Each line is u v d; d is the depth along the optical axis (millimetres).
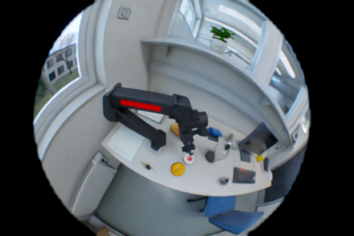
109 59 271
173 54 545
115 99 187
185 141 318
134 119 282
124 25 177
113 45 231
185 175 381
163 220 405
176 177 365
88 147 313
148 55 567
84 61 187
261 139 340
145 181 797
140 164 375
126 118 252
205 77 581
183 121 242
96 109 340
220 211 290
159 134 363
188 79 629
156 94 223
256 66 294
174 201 657
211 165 444
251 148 437
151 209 515
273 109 368
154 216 437
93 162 314
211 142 586
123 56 349
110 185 581
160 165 400
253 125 624
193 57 512
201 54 472
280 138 393
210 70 532
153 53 582
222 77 525
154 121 610
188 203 643
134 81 597
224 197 419
